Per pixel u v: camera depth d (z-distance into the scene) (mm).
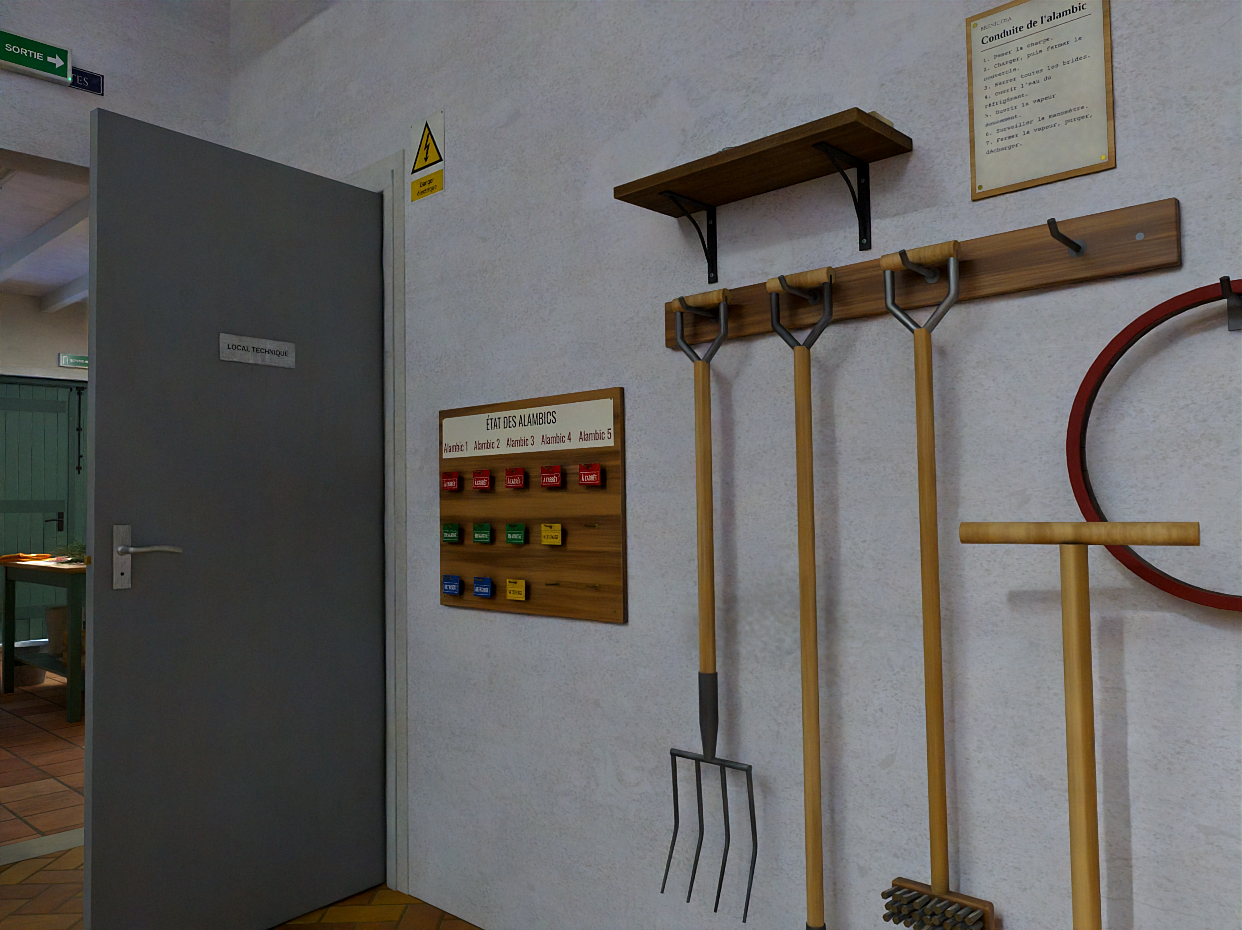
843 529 1800
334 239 2763
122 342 2274
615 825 2190
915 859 1687
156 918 2284
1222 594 1336
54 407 8489
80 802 3664
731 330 1961
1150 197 1450
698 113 2064
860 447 1779
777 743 1891
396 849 2779
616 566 2180
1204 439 1394
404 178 2835
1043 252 1534
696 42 2072
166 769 2317
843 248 1812
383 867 2814
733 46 2003
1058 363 1537
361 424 2813
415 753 2738
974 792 1617
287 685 2586
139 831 2261
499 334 2516
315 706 2653
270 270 2594
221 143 3635
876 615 1749
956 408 1653
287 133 3345
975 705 1619
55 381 8462
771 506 1913
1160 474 1432
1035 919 1544
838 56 1828
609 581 2194
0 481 8167
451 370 2657
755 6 1966
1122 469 1469
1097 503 1452
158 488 2328
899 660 1716
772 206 1926
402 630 2785
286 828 2567
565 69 2360
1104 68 1492
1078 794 1288
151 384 2325
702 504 1925
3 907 2698
